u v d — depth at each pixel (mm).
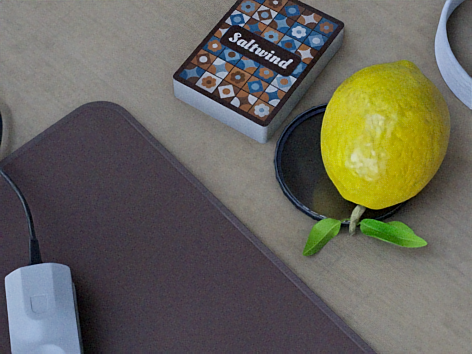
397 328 540
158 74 626
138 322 536
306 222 573
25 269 521
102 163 588
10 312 512
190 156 595
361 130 532
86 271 551
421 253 564
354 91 542
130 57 633
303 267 559
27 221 539
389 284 554
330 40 621
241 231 566
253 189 584
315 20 629
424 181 546
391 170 533
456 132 607
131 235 563
